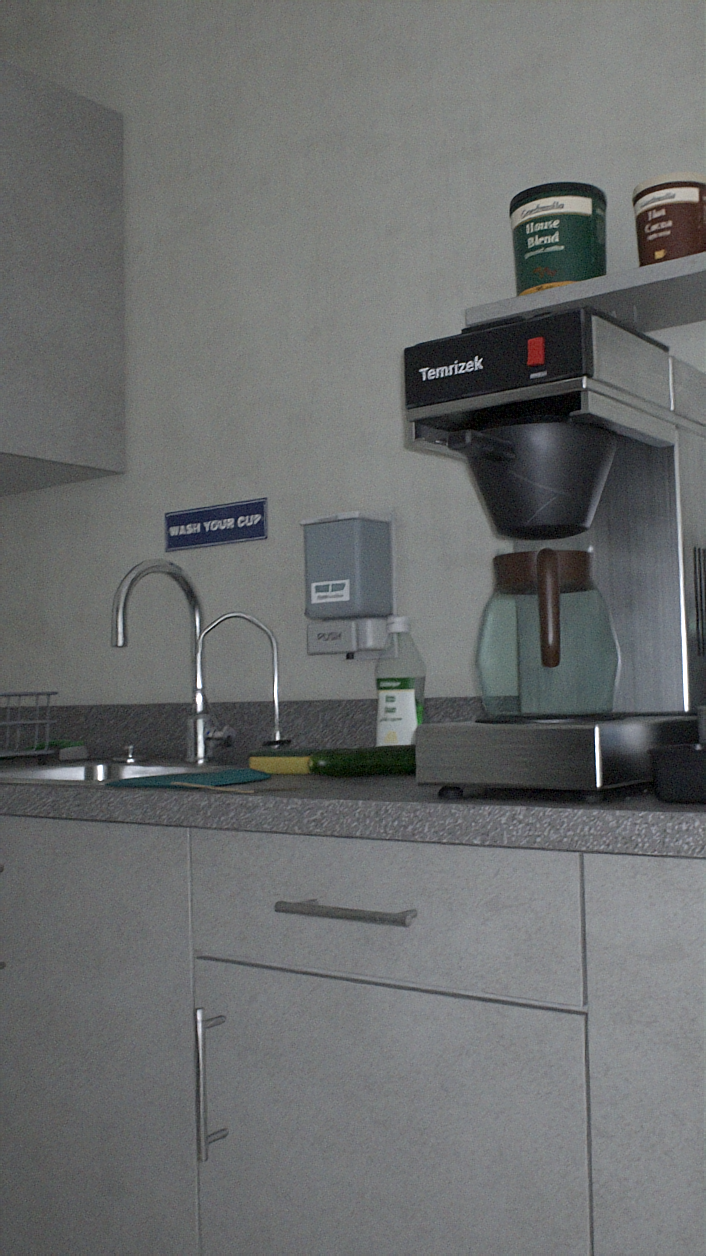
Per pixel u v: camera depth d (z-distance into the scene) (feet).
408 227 6.136
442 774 4.077
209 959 4.607
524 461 4.039
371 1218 4.106
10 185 6.745
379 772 5.261
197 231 7.037
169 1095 4.698
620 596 4.488
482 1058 3.865
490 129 5.859
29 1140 5.201
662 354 4.298
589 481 4.092
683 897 3.483
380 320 6.226
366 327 6.279
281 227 6.649
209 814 4.509
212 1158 4.554
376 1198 4.096
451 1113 3.928
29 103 6.877
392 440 6.160
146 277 7.284
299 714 6.398
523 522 4.108
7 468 7.086
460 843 3.859
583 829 3.600
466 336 4.067
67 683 7.608
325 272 6.453
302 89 6.587
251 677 6.686
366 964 4.150
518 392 3.942
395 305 6.172
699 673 4.409
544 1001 3.741
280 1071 4.365
